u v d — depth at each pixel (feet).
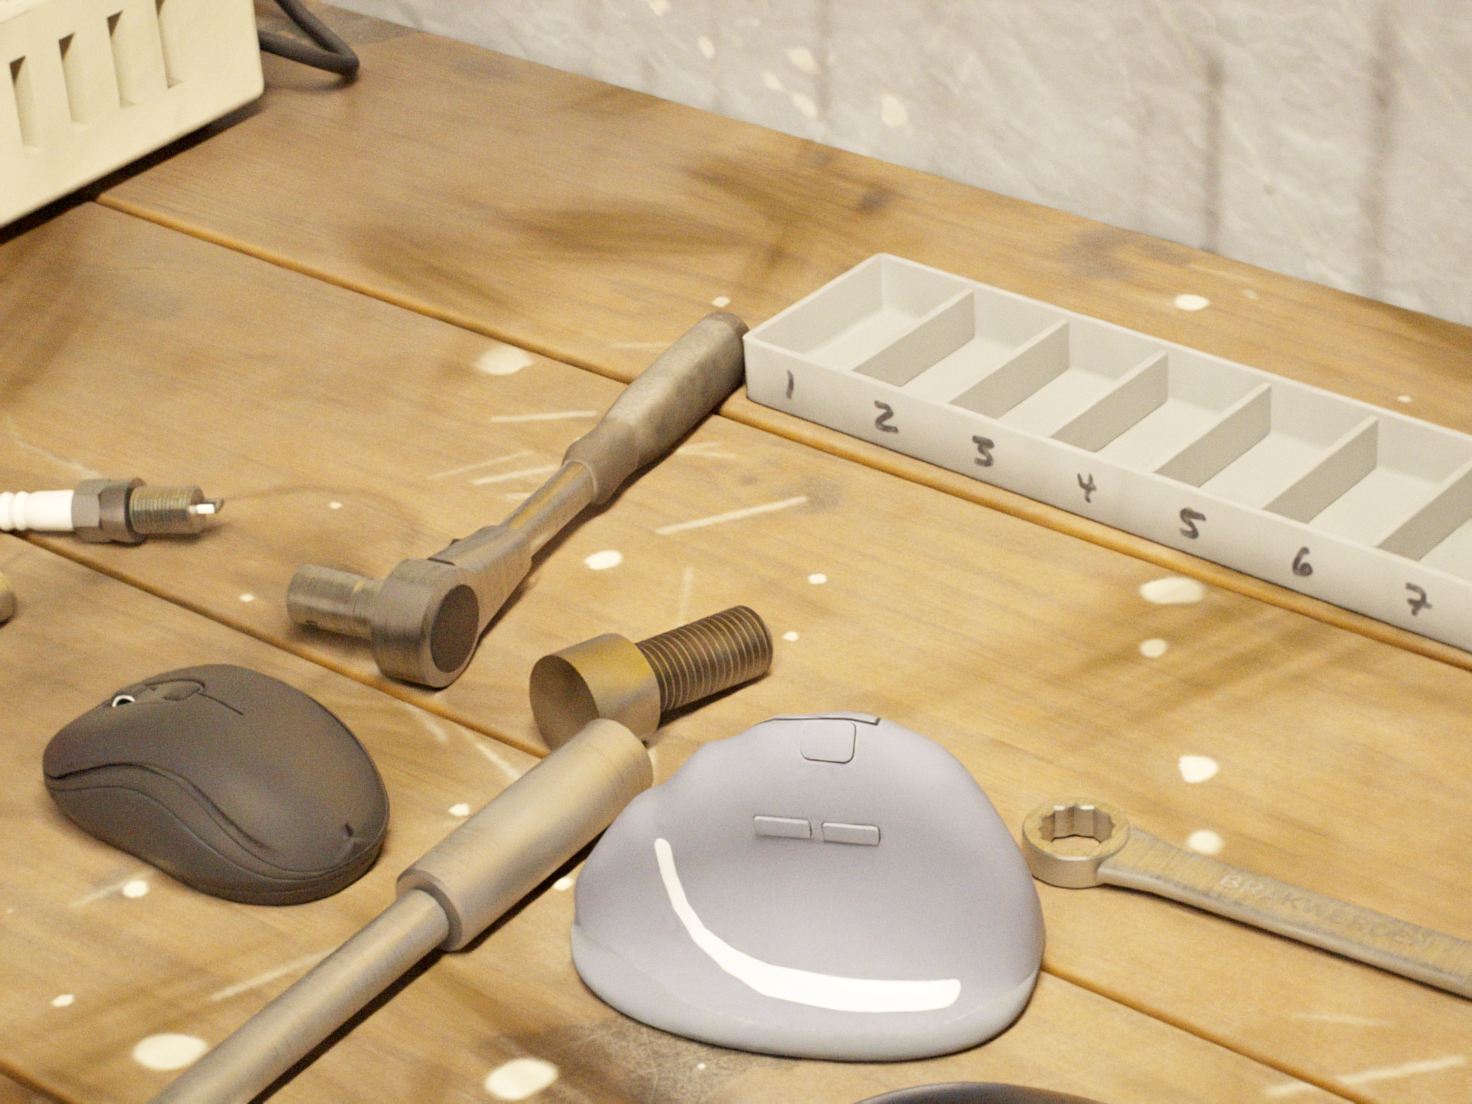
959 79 4.078
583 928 2.925
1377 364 3.700
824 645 3.319
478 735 3.224
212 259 4.061
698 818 2.806
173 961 2.970
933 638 3.318
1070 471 3.458
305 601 3.312
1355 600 3.298
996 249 3.966
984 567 3.417
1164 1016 2.849
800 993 2.816
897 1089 2.631
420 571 3.261
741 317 3.866
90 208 4.191
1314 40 3.752
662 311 3.888
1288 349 3.737
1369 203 3.798
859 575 3.417
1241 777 3.106
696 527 3.509
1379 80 3.723
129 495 3.510
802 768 2.756
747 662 3.241
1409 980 2.861
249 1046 2.784
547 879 3.036
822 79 4.209
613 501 3.560
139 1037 2.889
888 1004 2.803
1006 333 3.743
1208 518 3.370
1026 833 2.998
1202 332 3.779
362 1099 2.808
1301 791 3.084
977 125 4.091
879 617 3.353
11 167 4.062
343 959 2.861
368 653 3.352
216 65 4.265
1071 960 2.907
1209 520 3.371
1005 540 3.456
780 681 3.273
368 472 3.636
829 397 3.627
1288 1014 2.834
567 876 3.038
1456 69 3.658
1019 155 4.071
